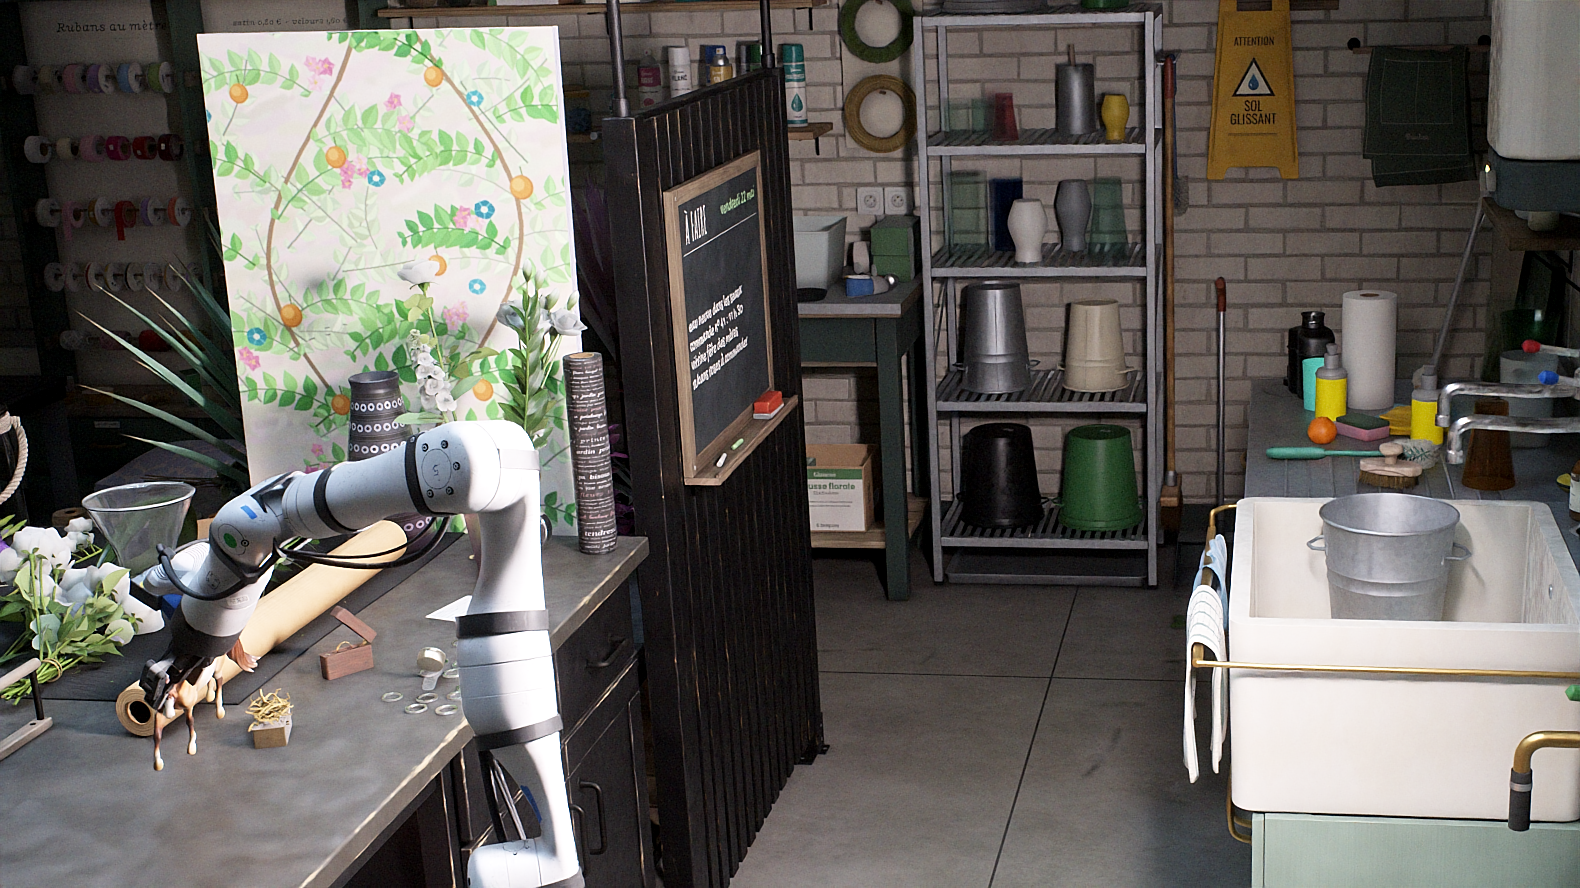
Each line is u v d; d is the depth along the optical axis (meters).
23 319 6.565
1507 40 3.324
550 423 3.511
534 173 3.400
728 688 3.970
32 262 6.310
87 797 2.505
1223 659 3.125
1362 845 2.973
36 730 2.696
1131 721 4.873
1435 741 2.926
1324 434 3.848
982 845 4.253
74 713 2.776
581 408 3.324
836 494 5.826
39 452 6.280
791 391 4.442
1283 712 2.946
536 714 1.957
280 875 2.283
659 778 3.674
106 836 2.395
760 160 4.067
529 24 6.044
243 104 3.444
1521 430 2.995
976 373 5.813
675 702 3.625
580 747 3.222
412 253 3.468
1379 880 2.985
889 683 5.159
